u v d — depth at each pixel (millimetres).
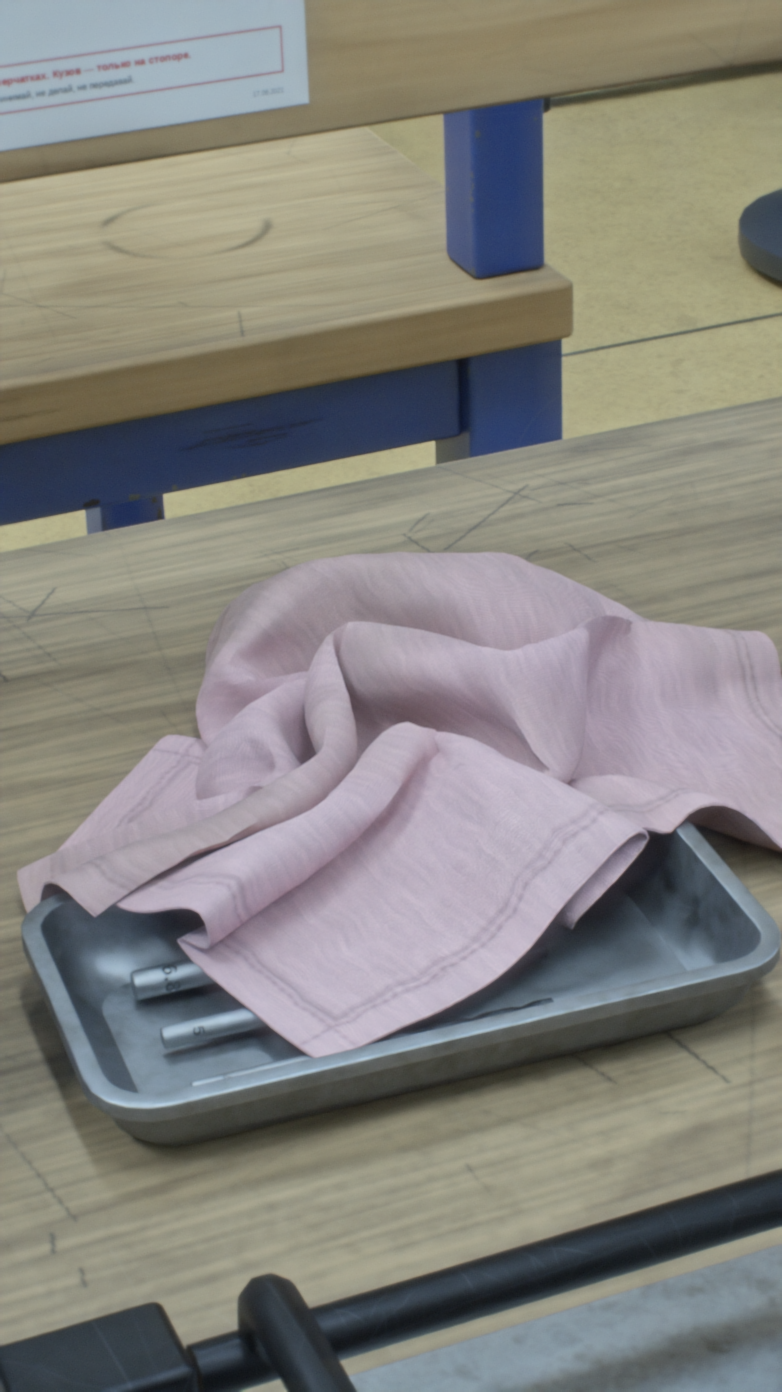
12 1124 608
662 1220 502
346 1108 609
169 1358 467
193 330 1053
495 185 1072
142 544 852
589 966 649
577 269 3502
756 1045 624
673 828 664
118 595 823
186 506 2945
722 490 871
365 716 707
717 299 3400
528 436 1120
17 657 792
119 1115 582
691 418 919
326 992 629
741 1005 637
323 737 674
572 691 685
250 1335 475
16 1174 593
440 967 637
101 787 729
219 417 1074
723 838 698
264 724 691
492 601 723
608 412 3120
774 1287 522
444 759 675
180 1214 580
